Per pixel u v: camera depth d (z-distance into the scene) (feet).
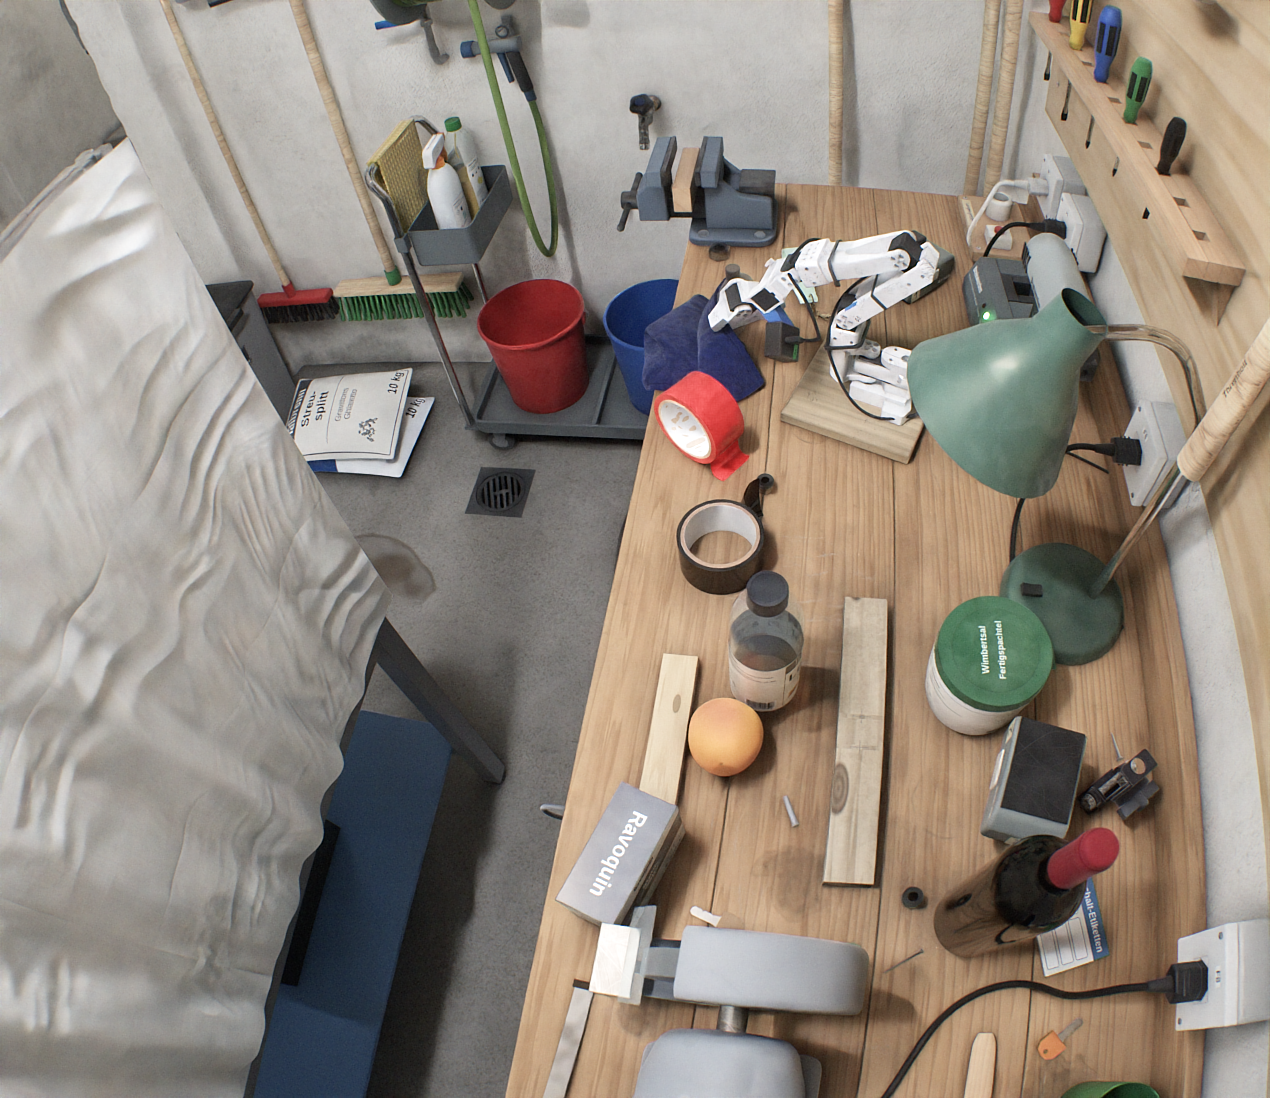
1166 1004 1.712
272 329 7.875
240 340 6.829
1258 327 1.660
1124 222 2.590
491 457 7.267
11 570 1.508
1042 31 2.781
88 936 1.654
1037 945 1.989
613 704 2.657
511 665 6.011
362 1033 3.775
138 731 1.919
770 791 2.419
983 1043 1.809
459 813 5.345
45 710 1.602
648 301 6.686
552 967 2.149
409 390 7.946
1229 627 1.977
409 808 4.628
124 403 1.855
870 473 3.101
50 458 1.617
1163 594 2.374
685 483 3.169
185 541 2.152
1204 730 2.058
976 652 2.273
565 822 2.428
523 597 6.356
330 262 7.212
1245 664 1.676
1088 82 2.402
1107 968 1.894
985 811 2.124
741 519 2.913
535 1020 2.050
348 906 4.262
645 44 5.054
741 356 3.367
